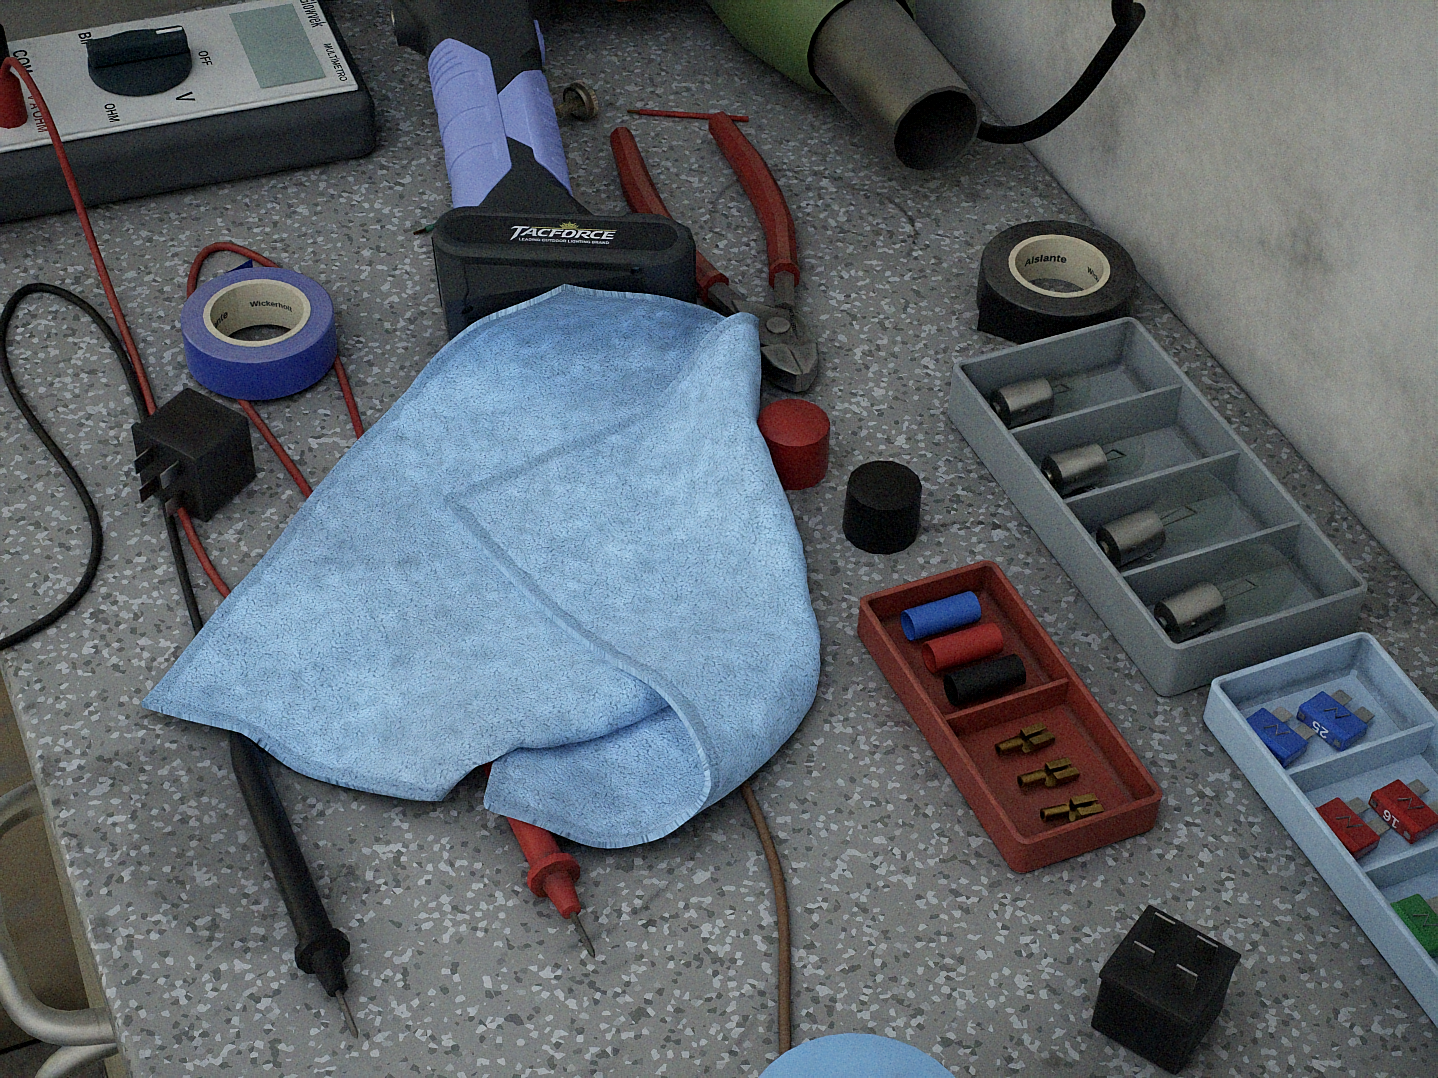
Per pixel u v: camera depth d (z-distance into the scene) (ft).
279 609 2.576
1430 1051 2.245
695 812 2.343
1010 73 3.277
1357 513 2.781
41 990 5.496
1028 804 2.431
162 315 2.947
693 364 2.820
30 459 2.756
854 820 2.419
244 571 2.640
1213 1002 2.202
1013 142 3.110
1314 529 2.631
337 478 2.723
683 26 3.445
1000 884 2.368
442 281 2.789
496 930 2.308
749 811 2.423
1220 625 2.619
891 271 3.057
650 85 3.336
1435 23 2.426
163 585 2.621
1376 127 2.560
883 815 2.425
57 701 2.497
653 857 2.377
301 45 3.179
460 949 2.291
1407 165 2.528
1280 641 2.564
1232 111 2.804
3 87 2.990
